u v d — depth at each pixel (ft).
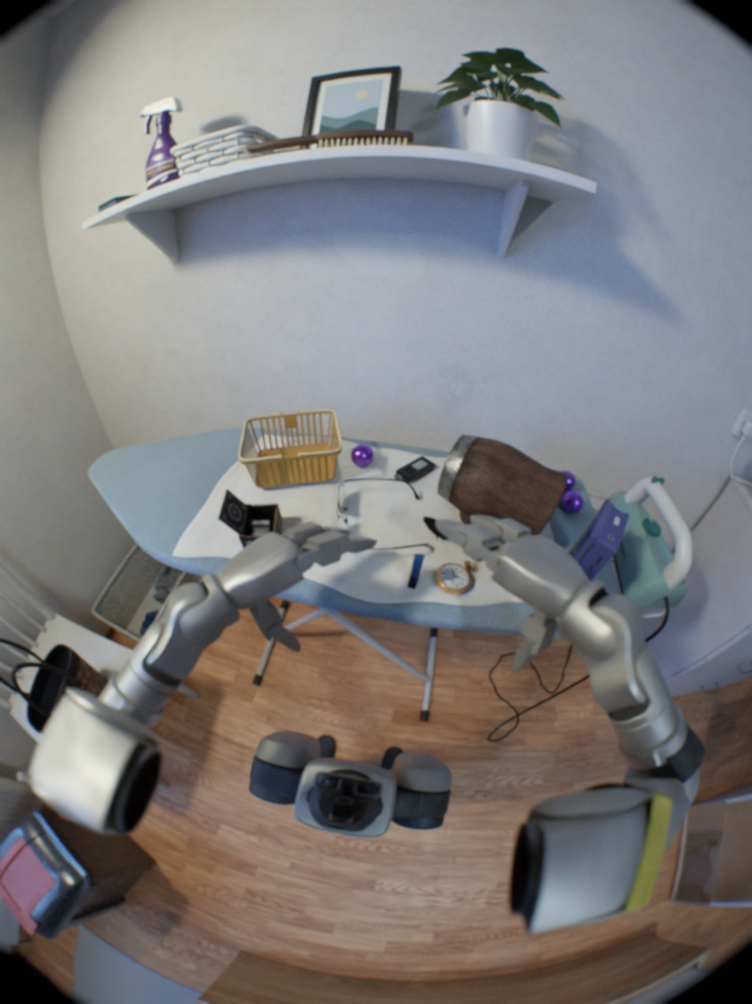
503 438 2.569
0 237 1.091
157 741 0.444
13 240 1.252
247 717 3.211
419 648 3.984
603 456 2.443
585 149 0.962
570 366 2.023
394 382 2.432
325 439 2.252
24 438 2.201
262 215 1.663
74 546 3.068
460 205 1.468
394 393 2.497
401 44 0.669
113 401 3.038
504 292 1.801
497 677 3.653
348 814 0.829
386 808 1.009
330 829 0.848
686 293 1.343
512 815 2.331
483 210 1.458
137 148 1.173
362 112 0.968
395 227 1.646
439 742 3.087
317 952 1.040
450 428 2.613
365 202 1.552
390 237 1.698
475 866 1.906
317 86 0.879
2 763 1.281
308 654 3.882
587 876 0.178
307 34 0.611
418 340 2.168
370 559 1.555
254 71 0.830
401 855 2.083
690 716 2.690
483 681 3.626
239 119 1.123
